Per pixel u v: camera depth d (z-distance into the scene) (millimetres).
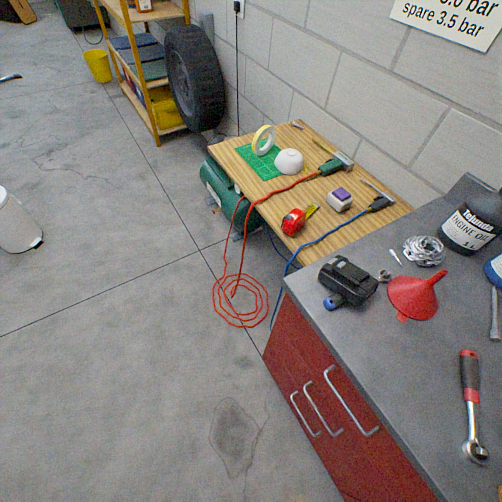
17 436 1195
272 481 1126
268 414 1264
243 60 1523
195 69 1586
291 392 1082
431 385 533
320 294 643
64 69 3388
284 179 1035
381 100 916
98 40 3994
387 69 859
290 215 819
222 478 1127
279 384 1210
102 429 1216
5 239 1634
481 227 643
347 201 910
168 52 1811
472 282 672
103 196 2081
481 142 722
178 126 2463
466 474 455
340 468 913
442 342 583
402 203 973
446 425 495
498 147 695
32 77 3240
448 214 808
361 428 564
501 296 652
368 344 577
